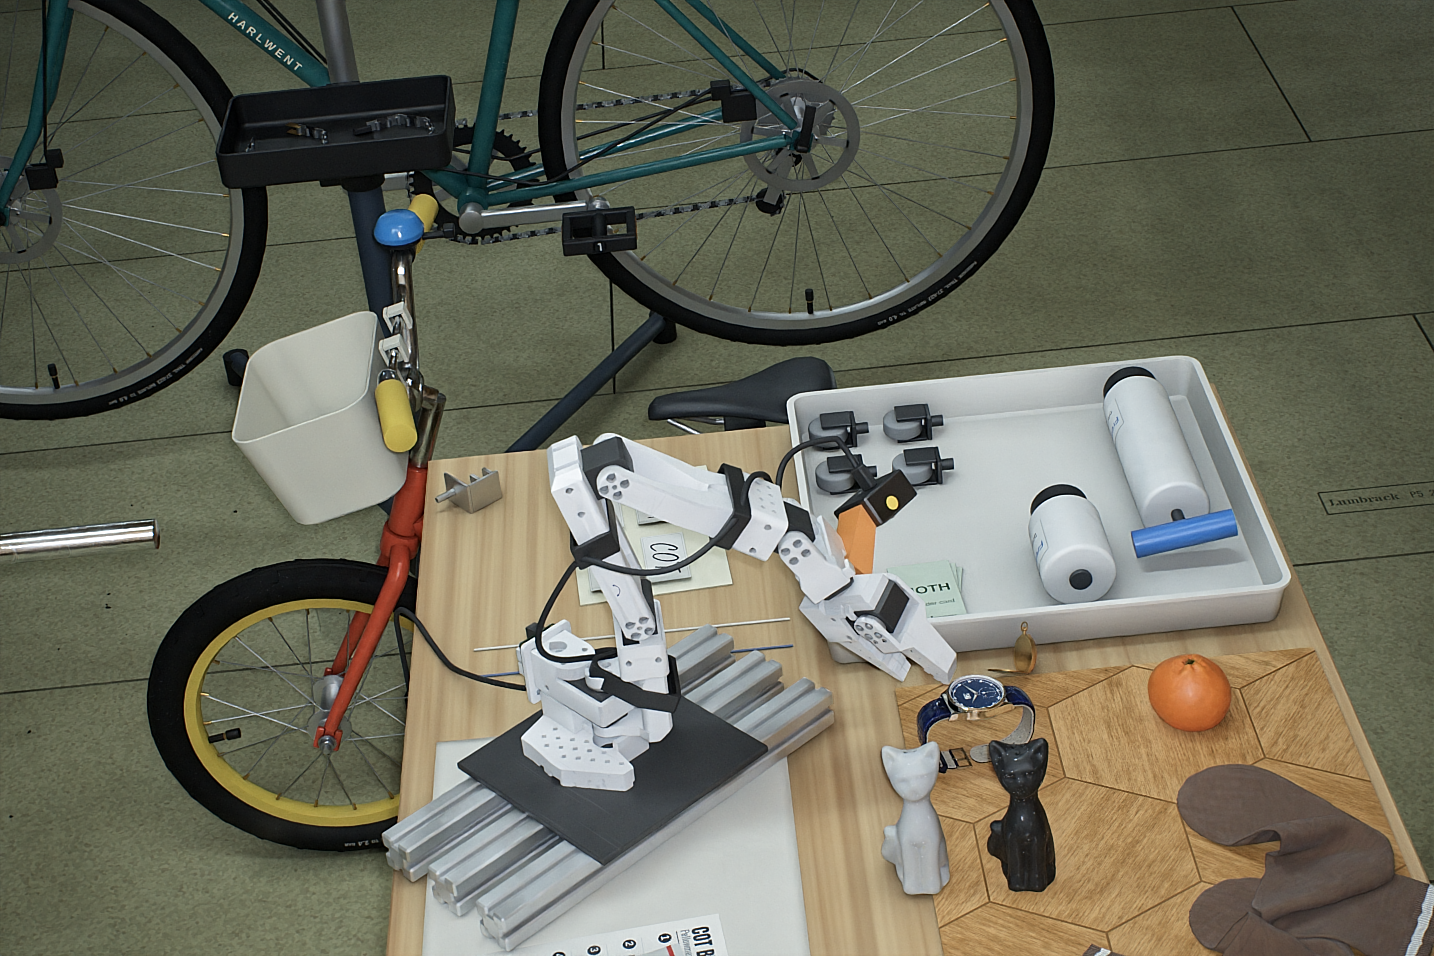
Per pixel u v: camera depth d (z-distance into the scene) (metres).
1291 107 4.309
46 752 3.083
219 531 3.469
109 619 3.312
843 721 1.831
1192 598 1.857
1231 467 2.012
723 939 1.647
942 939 1.629
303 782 2.991
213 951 2.757
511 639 1.951
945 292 3.440
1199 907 1.630
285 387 2.642
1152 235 3.962
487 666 1.924
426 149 2.752
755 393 2.559
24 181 3.255
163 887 2.853
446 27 4.933
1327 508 3.288
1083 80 4.472
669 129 3.350
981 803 1.738
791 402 2.137
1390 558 3.183
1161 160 4.180
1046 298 3.821
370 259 3.025
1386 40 4.504
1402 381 3.535
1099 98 4.403
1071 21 4.696
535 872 1.674
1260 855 1.670
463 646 1.949
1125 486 2.050
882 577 1.691
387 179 3.390
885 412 2.154
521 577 2.021
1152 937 1.614
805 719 1.798
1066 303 3.803
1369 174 4.073
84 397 3.466
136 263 4.182
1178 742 1.775
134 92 4.792
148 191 4.414
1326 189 4.042
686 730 1.777
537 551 2.051
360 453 2.479
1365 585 3.140
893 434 2.126
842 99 3.231
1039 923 1.634
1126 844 1.690
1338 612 3.098
